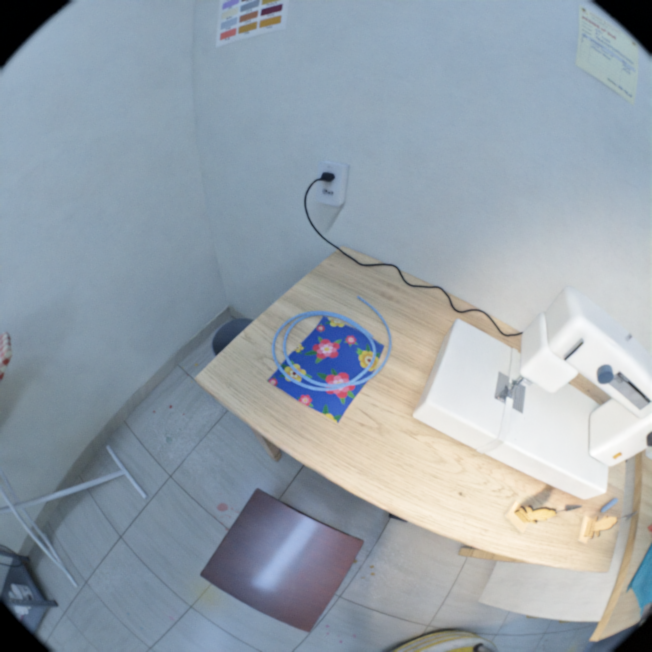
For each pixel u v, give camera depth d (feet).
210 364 1.521
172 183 2.527
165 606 1.625
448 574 2.363
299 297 1.959
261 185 2.507
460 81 0.992
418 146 1.510
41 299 1.574
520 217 1.435
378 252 2.372
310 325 1.793
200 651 1.210
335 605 2.102
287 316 1.827
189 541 2.437
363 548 2.685
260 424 1.322
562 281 1.496
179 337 4.006
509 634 1.320
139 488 2.696
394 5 0.676
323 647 1.605
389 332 1.794
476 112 1.106
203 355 4.392
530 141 1.030
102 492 2.502
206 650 1.256
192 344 4.343
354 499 3.142
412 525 2.905
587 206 1.035
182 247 3.236
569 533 0.852
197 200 3.028
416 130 1.427
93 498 2.380
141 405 3.603
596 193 0.929
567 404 1.237
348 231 2.387
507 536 0.938
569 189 1.061
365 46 1.055
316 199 2.165
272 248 3.117
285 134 1.935
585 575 0.835
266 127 1.952
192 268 3.606
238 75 1.580
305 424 1.350
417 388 1.547
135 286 2.802
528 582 1.515
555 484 1.053
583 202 1.041
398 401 1.482
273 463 3.377
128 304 2.809
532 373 0.972
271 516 1.733
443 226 1.854
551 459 1.006
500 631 1.431
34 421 1.697
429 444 1.319
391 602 2.129
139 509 2.538
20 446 1.429
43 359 1.771
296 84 1.508
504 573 2.037
